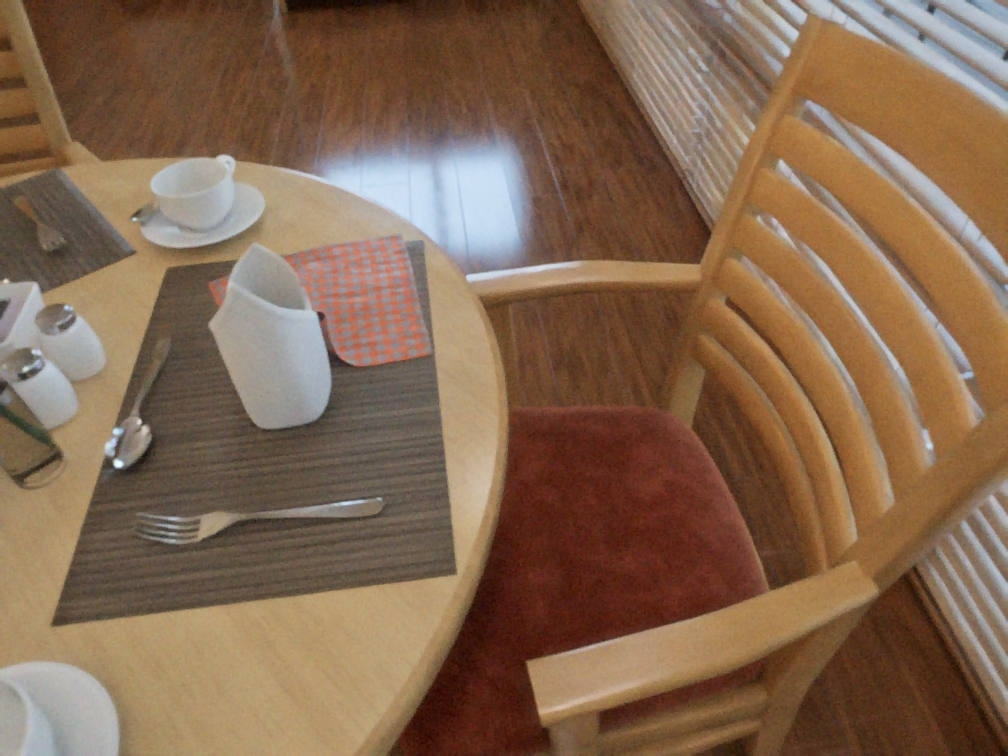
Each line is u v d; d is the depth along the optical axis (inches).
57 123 46.83
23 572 22.01
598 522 33.94
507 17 137.45
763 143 30.54
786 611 22.84
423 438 25.37
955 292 22.34
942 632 47.63
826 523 27.30
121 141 105.58
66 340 26.74
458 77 117.80
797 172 61.61
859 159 27.02
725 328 34.75
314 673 19.56
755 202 31.71
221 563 22.02
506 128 104.24
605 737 29.66
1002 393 19.46
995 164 21.34
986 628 44.64
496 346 28.76
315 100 113.25
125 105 114.67
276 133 105.52
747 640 22.24
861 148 53.83
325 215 35.98
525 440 37.58
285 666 19.71
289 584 21.45
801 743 44.29
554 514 34.33
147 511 23.47
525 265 80.43
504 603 31.06
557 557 32.66
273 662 19.80
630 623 30.30
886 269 25.78
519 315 74.33
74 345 26.96
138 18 145.00
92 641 20.35
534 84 114.92
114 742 17.58
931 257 23.58
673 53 89.66
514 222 86.65
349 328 29.63
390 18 139.14
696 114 84.92
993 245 21.01
